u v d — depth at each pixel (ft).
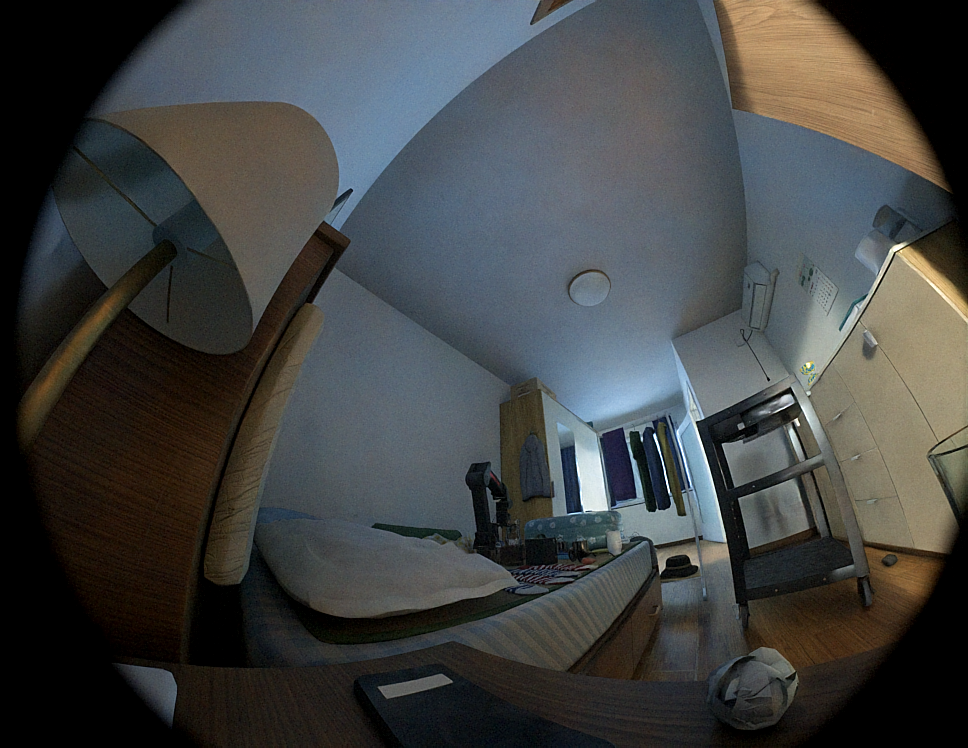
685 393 11.340
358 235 5.837
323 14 0.281
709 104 2.849
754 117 2.370
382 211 5.384
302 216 0.423
